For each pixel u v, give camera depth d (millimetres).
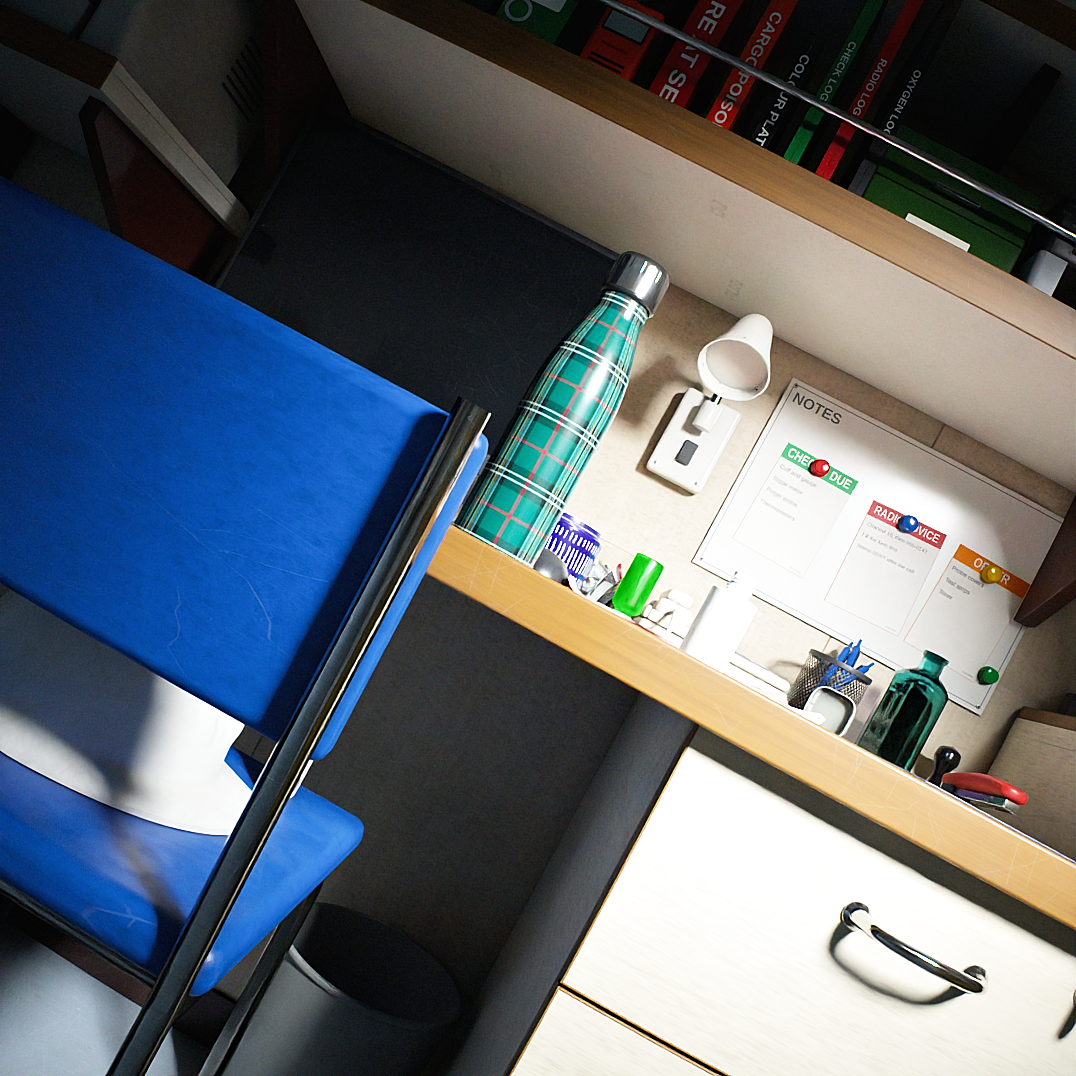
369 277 1198
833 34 1261
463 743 1321
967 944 696
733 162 980
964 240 1002
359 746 1328
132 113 1027
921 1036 694
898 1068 693
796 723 684
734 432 1327
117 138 1055
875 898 701
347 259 1201
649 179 1076
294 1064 1049
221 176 1285
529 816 1311
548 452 735
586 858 926
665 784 715
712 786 712
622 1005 706
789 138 1346
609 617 694
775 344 1331
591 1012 707
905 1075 693
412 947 1263
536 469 734
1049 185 1316
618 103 989
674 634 1077
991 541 1295
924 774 1264
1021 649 1291
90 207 1391
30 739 723
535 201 1315
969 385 1153
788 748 683
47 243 608
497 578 700
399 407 590
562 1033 707
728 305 1309
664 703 689
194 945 590
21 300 611
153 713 756
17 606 764
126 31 984
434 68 1087
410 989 1248
